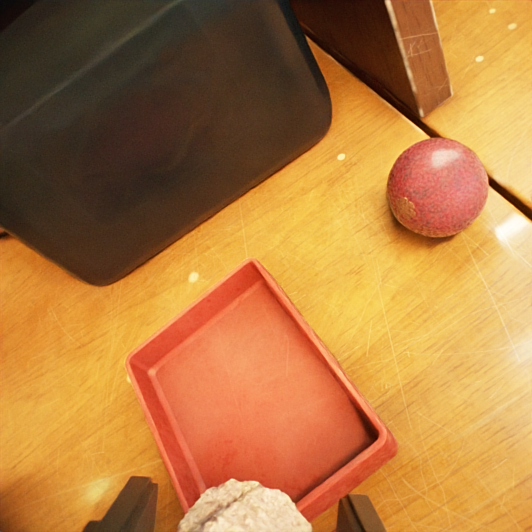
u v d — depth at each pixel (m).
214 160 0.418
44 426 0.429
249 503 0.129
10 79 0.338
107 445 0.393
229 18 0.348
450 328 0.327
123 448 0.386
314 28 0.520
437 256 0.355
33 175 0.371
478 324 0.321
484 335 0.316
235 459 0.340
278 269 0.406
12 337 0.501
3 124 0.345
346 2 0.400
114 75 0.346
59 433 0.419
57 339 0.473
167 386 0.392
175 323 0.387
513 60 0.409
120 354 0.432
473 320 0.323
